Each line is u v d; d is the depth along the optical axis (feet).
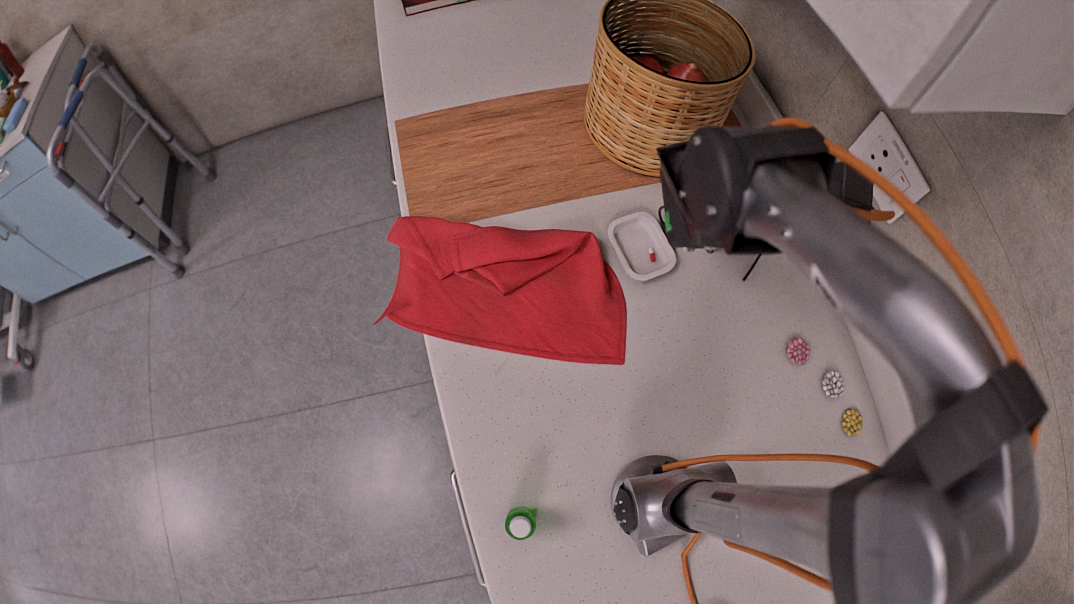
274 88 5.424
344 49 5.279
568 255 2.164
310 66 5.329
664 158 1.111
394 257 5.388
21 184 3.024
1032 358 1.091
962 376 0.414
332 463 4.582
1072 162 0.785
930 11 0.464
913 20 0.503
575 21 2.759
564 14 2.782
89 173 3.729
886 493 0.430
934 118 1.349
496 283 2.066
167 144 5.253
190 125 5.359
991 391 0.379
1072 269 0.872
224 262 5.315
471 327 2.054
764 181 0.778
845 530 0.492
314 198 5.641
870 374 1.975
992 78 0.556
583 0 2.845
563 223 2.243
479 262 2.095
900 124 1.532
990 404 0.375
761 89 2.321
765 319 2.109
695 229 0.993
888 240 0.554
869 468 0.991
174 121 5.169
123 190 4.398
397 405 4.823
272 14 4.424
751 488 0.967
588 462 1.880
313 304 5.167
